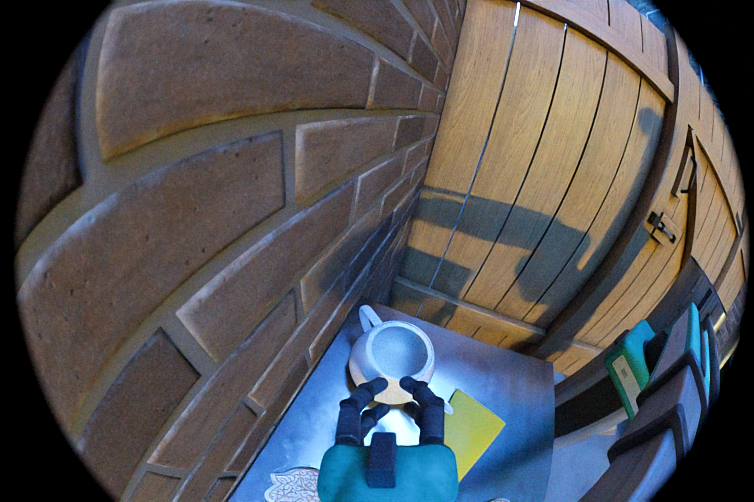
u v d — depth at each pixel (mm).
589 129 430
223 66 56
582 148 474
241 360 140
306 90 109
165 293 70
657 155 303
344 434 128
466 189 713
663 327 233
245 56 62
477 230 776
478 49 447
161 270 66
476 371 352
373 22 125
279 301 178
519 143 564
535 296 815
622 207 482
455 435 245
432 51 302
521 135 548
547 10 249
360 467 91
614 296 638
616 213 505
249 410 164
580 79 357
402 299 1104
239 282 120
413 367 341
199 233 83
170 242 68
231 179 92
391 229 523
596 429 338
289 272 174
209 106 61
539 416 272
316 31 87
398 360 349
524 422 267
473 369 355
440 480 82
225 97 66
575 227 609
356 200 263
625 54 182
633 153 373
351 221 276
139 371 54
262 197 118
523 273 787
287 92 97
